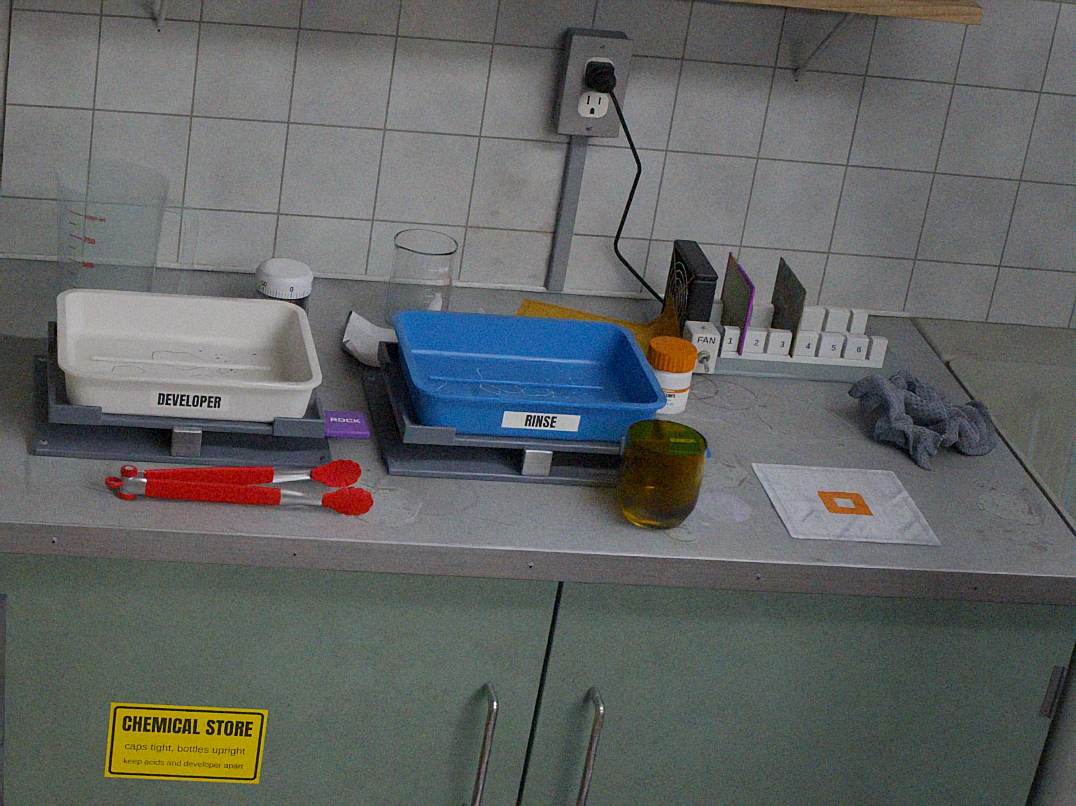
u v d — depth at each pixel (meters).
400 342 2.387
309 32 2.613
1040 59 2.654
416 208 2.712
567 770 2.343
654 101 2.663
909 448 2.439
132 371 2.378
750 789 2.364
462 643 2.271
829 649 2.292
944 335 2.754
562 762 2.339
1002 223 2.745
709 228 2.736
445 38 2.622
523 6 2.608
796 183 2.714
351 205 2.707
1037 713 2.338
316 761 2.326
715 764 2.348
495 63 2.637
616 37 2.598
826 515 2.312
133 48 2.614
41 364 2.455
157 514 2.208
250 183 2.691
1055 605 2.281
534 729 2.322
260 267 2.601
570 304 2.735
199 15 2.600
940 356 2.707
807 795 2.370
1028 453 2.750
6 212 2.695
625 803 2.364
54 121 2.649
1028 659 2.308
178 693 2.284
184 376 2.273
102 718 2.294
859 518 2.312
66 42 2.608
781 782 2.361
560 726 2.319
